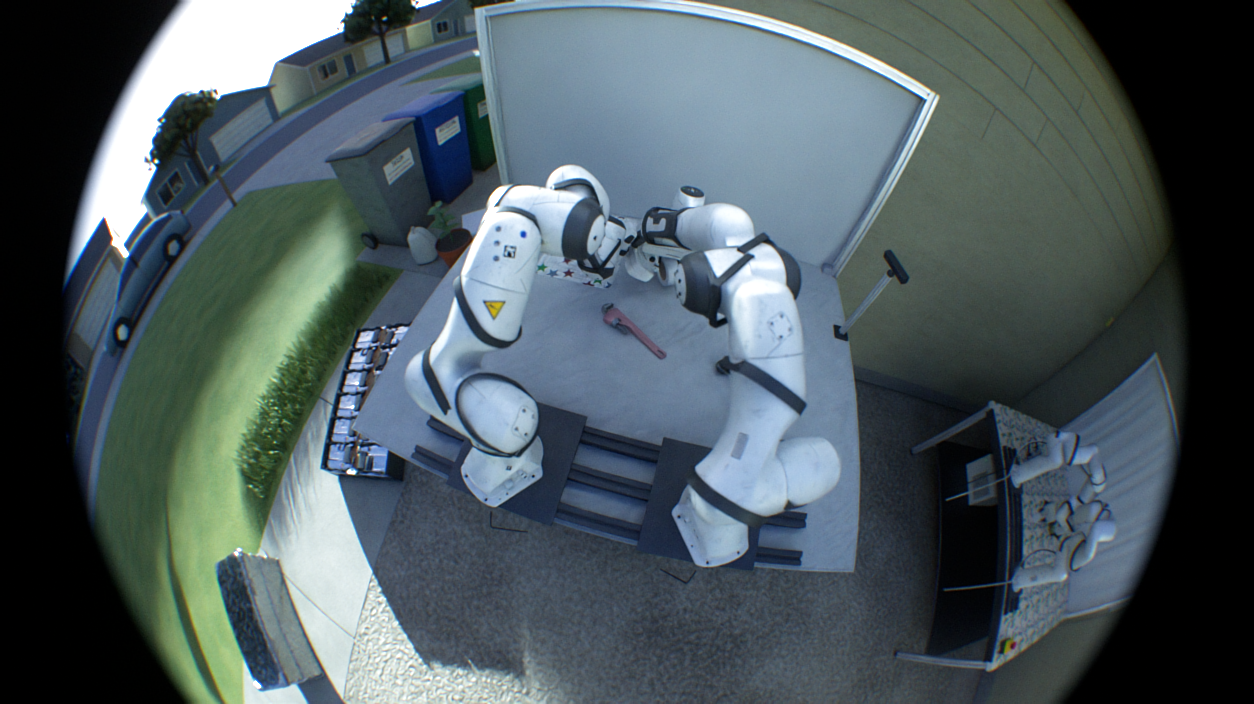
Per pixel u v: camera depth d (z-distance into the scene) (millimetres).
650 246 1036
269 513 1141
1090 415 624
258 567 790
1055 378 1053
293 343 1756
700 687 983
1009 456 855
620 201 1338
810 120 830
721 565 655
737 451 415
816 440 455
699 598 1246
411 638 988
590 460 830
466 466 688
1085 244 447
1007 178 599
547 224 480
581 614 1187
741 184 1123
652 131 1041
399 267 2278
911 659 792
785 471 411
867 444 1681
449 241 2103
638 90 919
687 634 1146
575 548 1360
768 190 1106
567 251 502
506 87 973
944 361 1504
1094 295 528
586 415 897
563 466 772
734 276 471
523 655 1043
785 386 395
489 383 468
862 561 1295
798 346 404
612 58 835
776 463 417
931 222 942
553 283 1152
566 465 774
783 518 727
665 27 710
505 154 1226
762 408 406
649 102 949
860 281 1331
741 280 467
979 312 1130
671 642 1123
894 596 1146
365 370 1629
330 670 715
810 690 907
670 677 1019
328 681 661
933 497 1458
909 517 1406
